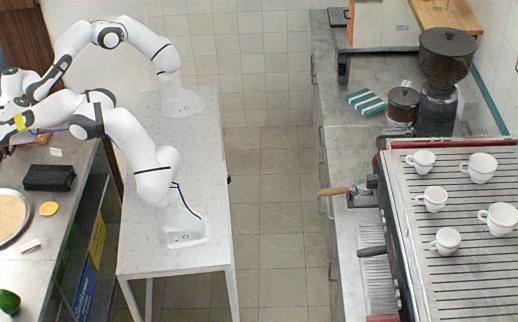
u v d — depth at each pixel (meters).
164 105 2.861
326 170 2.819
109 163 2.904
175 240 2.210
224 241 2.246
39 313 1.835
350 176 2.278
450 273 1.356
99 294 2.795
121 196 3.068
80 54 3.586
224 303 2.898
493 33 2.020
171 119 2.861
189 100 2.852
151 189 1.960
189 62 3.632
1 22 3.382
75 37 2.381
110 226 3.144
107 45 2.422
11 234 2.103
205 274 3.043
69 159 2.430
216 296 2.932
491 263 1.370
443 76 1.992
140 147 1.942
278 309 2.857
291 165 3.670
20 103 2.099
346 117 2.568
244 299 2.912
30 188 2.279
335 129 2.506
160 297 2.938
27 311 1.840
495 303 1.282
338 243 2.021
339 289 2.287
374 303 1.720
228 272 2.200
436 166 1.646
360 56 2.955
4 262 2.005
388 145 1.661
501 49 1.952
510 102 1.897
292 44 3.543
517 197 1.535
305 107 3.875
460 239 1.365
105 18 3.414
